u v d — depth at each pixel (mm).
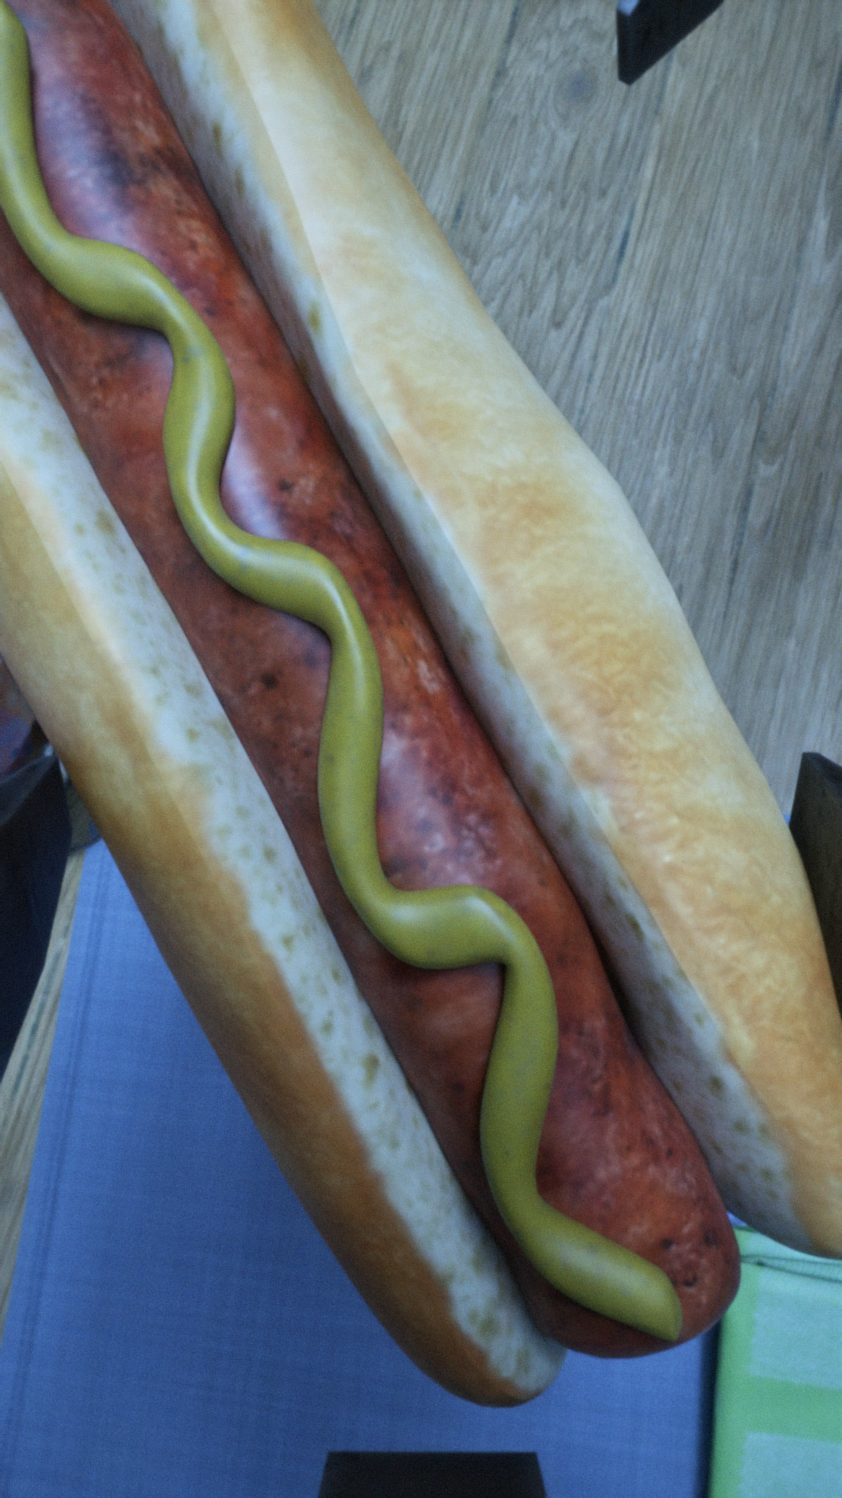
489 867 110
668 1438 302
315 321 106
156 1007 342
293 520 109
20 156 102
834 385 366
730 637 351
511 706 110
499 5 412
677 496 363
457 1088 111
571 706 108
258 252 111
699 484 363
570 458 115
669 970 109
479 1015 109
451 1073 111
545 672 108
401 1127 114
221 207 116
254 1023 113
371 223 107
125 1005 344
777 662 348
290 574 105
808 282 375
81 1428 319
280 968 111
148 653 110
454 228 394
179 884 113
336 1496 52
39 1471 318
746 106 392
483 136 401
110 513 115
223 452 106
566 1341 113
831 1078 110
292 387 113
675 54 399
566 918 113
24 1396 322
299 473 111
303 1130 114
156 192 108
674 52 400
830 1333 284
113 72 108
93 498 113
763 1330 286
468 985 108
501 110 402
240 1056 118
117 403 109
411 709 111
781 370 369
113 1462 316
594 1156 109
